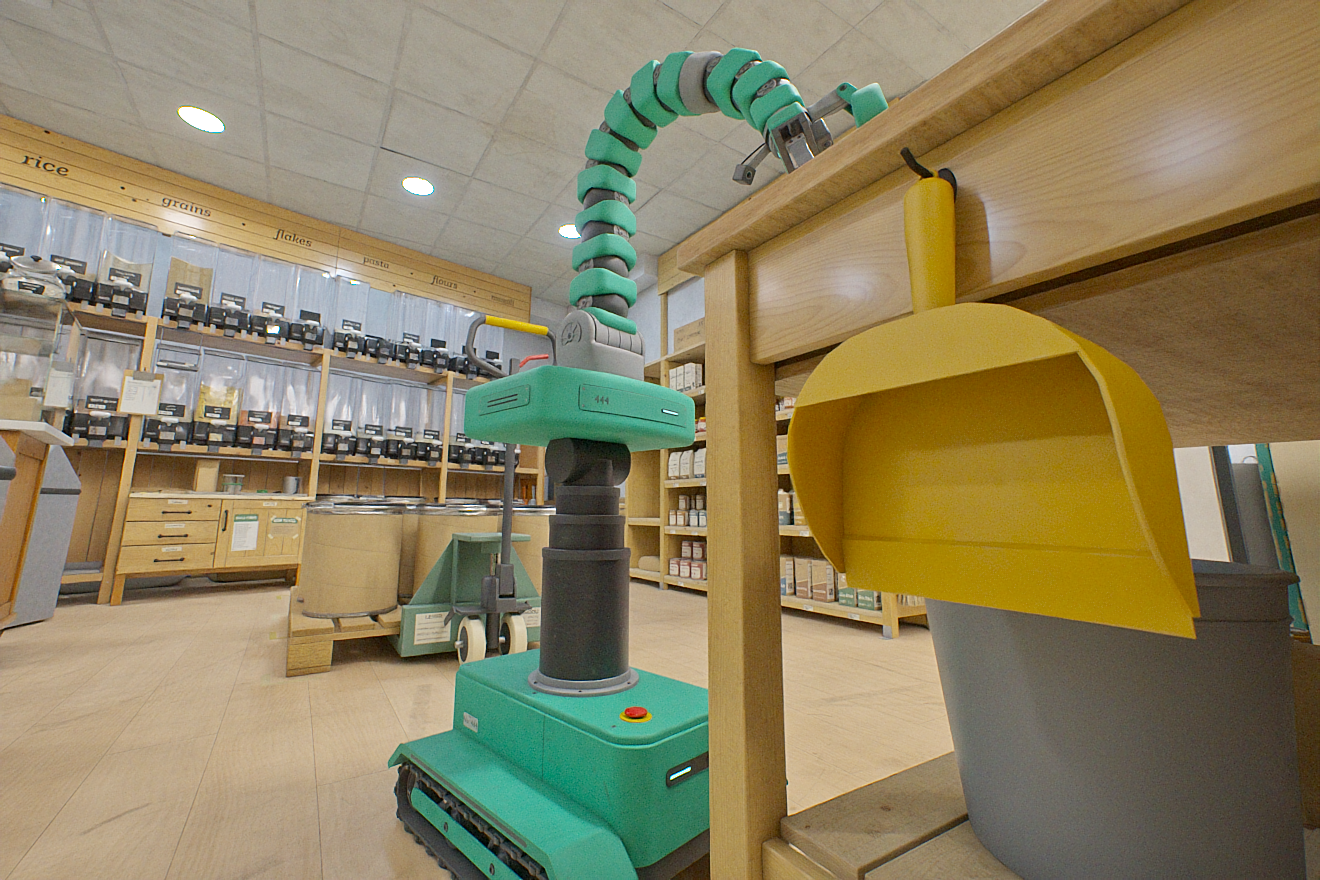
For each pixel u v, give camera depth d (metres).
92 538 3.438
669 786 0.748
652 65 0.997
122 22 2.660
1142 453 0.299
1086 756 0.446
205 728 1.366
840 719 1.450
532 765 0.852
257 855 0.876
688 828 0.766
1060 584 0.358
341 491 4.400
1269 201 0.307
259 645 2.167
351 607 2.003
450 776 0.844
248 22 2.622
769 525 0.621
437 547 2.180
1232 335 0.480
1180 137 0.338
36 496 2.304
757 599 0.597
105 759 1.218
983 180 0.431
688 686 0.950
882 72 2.863
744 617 0.584
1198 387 0.672
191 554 3.253
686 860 0.767
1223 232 0.359
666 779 0.746
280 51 2.775
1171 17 0.349
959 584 0.411
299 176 3.800
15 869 0.871
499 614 1.918
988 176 0.428
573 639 0.921
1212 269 0.352
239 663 1.920
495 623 1.899
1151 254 0.386
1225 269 0.353
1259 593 0.432
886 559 0.461
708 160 3.595
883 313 0.495
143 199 3.650
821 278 0.560
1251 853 0.417
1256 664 0.427
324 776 1.120
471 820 0.798
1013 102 0.419
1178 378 0.629
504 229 4.505
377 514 2.095
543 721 0.846
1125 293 0.389
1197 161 0.330
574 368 0.893
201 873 0.840
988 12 2.534
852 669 1.915
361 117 3.221
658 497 4.544
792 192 0.552
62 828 0.971
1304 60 0.303
